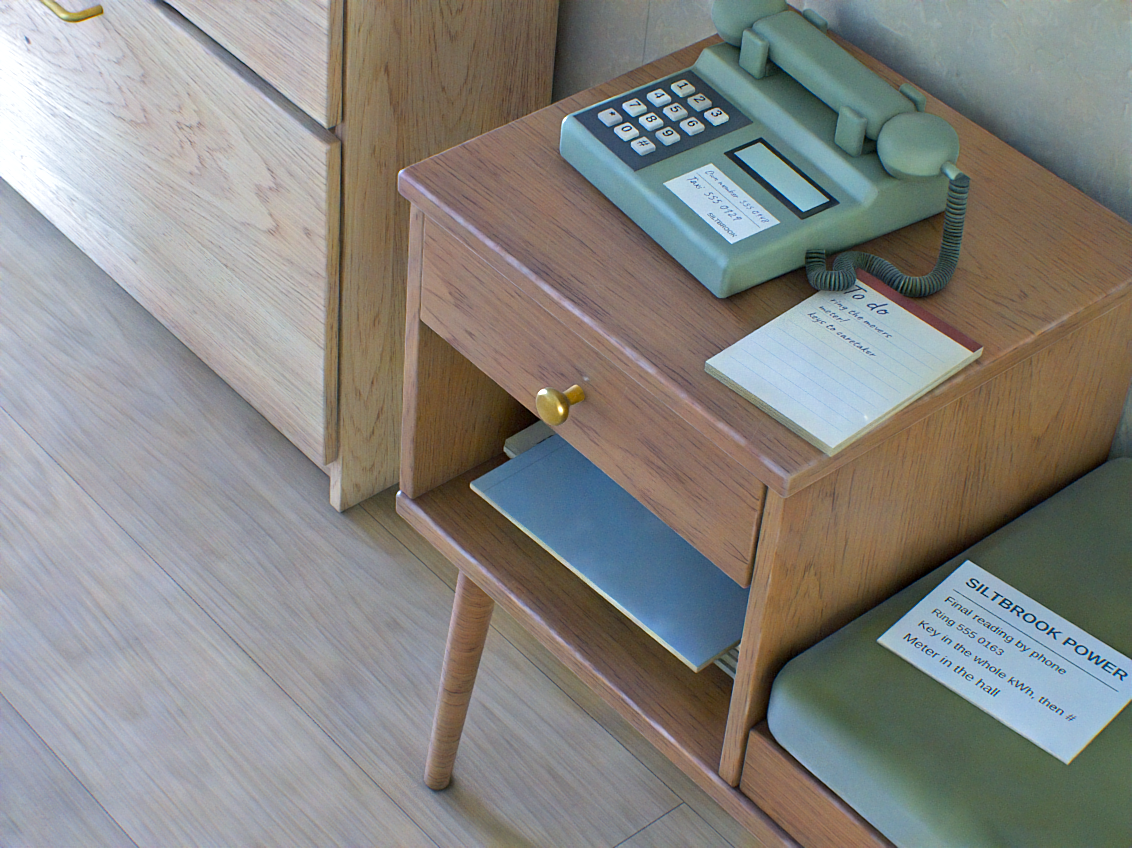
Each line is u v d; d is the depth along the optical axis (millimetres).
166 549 2289
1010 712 1594
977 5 1793
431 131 2125
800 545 1574
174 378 2465
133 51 2245
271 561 2288
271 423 2425
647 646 1800
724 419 1537
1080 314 1647
